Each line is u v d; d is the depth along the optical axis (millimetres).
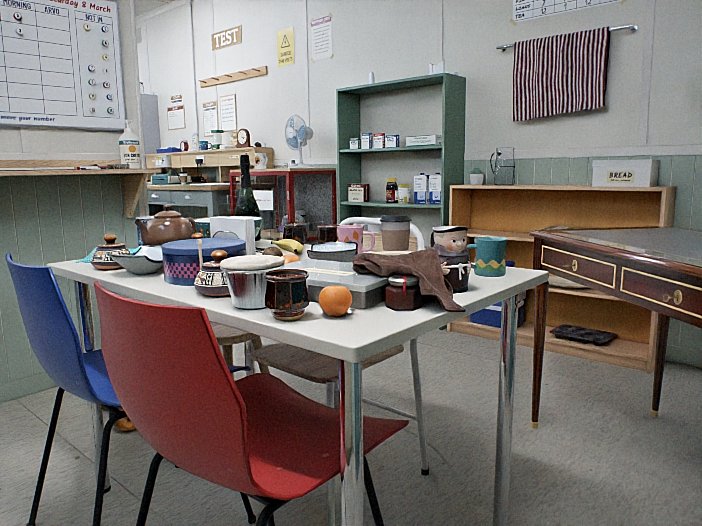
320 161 4160
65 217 2481
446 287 1083
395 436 2015
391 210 3767
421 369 2690
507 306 1318
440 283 1055
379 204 3542
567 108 2823
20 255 2352
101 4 2490
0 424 2145
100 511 1223
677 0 2486
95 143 2553
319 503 1612
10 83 2243
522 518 1522
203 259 1208
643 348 2707
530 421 2057
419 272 979
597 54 2683
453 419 2144
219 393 783
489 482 1704
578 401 2284
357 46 3776
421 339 3167
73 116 2451
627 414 2152
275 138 4475
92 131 2537
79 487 1705
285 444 1079
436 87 3395
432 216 3549
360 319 922
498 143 3183
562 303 3050
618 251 1462
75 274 1419
